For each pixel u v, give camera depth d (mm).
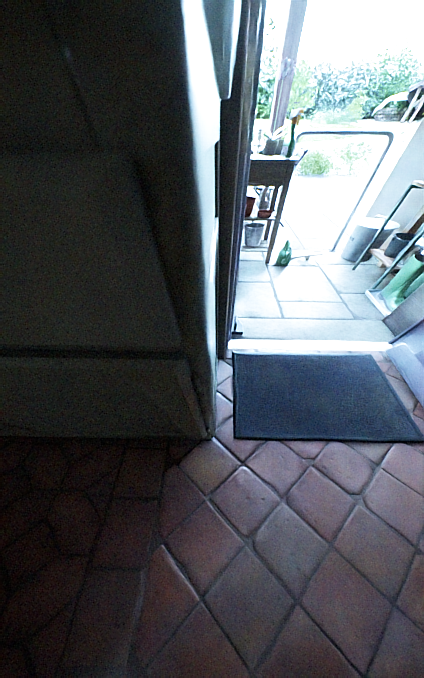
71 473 726
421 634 496
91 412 407
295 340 1200
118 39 57
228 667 464
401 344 1038
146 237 95
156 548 598
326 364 1066
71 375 223
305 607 523
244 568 570
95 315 133
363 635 495
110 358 204
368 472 733
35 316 135
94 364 206
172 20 57
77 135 74
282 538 613
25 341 163
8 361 206
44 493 685
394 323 1233
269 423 848
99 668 464
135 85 64
